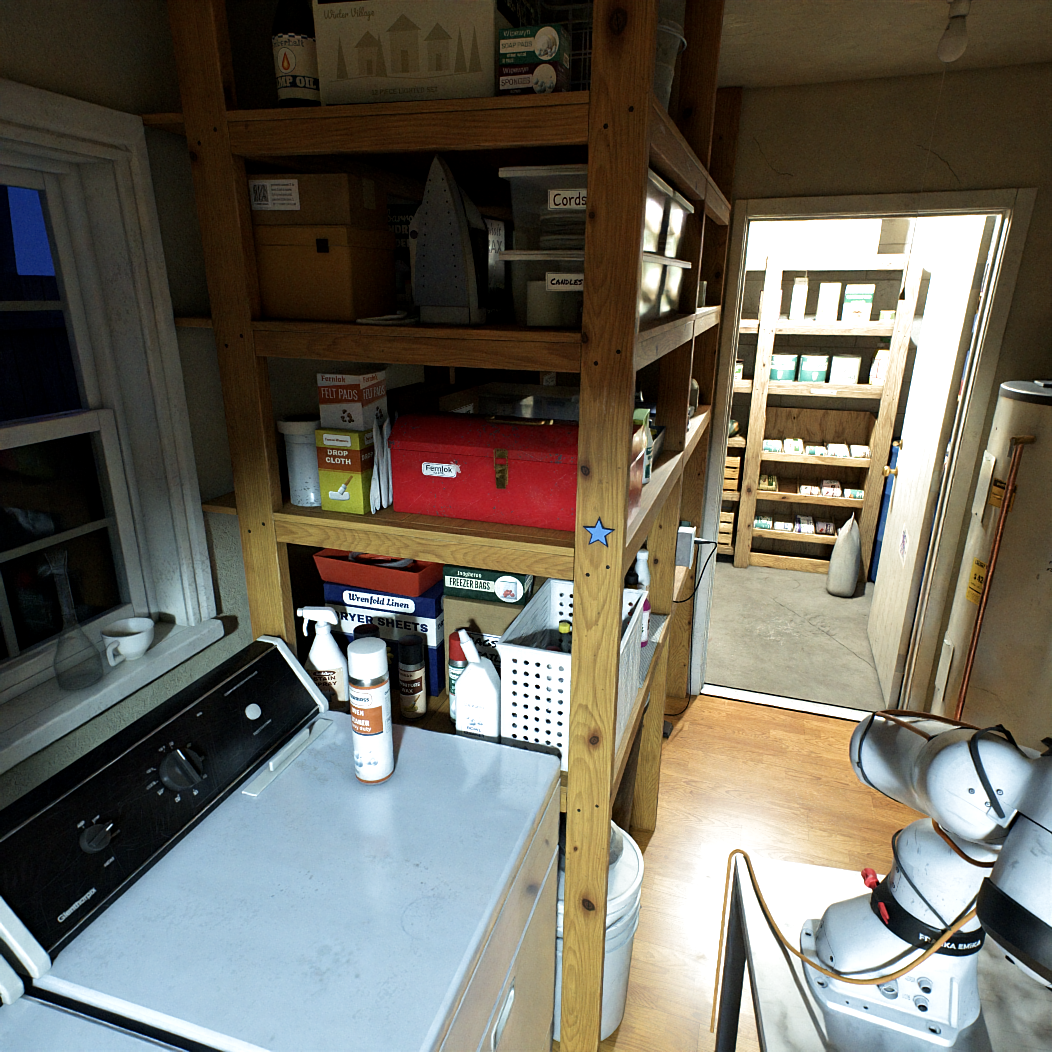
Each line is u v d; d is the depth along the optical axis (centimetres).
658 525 222.5
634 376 123.2
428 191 129.0
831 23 199.9
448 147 120.1
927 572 299.9
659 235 175.1
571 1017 169.2
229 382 146.0
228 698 143.0
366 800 133.6
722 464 311.9
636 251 115.2
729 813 266.2
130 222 135.0
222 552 168.1
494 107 115.4
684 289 200.1
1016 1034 98.2
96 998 98.3
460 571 173.5
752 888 119.3
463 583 174.3
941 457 292.4
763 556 495.3
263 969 101.6
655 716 242.8
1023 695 242.5
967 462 277.5
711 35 181.3
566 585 182.1
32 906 103.7
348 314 139.7
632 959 209.3
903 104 252.6
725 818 263.7
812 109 260.6
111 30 129.6
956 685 262.2
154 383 144.1
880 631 365.6
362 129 123.0
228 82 129.4
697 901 228.7
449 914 110.1
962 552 288.8
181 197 146.8
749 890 118.9
